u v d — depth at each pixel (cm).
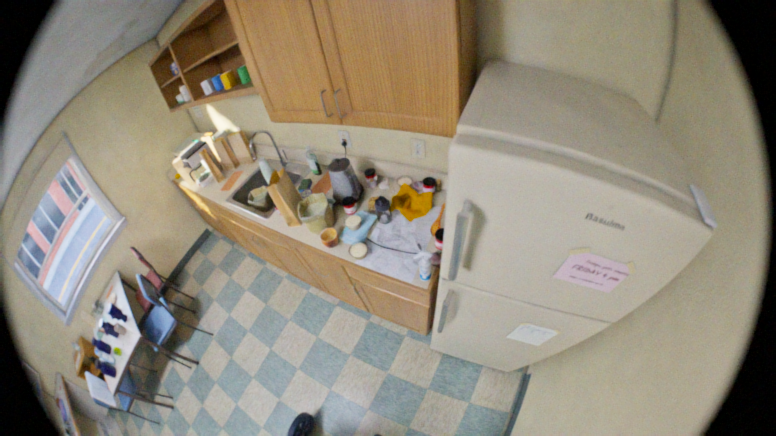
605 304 42.1
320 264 134.2
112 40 57.6
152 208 188.7
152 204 187.9
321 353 162.3
